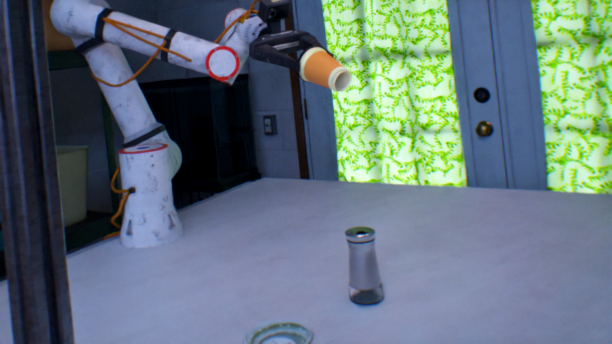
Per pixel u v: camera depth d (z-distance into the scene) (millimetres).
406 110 2613
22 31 266
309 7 2882
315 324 860
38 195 265
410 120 2600
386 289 957
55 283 265
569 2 2206
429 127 2549
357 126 2740
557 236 1121
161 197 1336
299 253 1168
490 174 2428
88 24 1347
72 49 2159
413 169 2606
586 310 822
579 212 1250
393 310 880
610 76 2144
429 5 2519
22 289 264
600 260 988
